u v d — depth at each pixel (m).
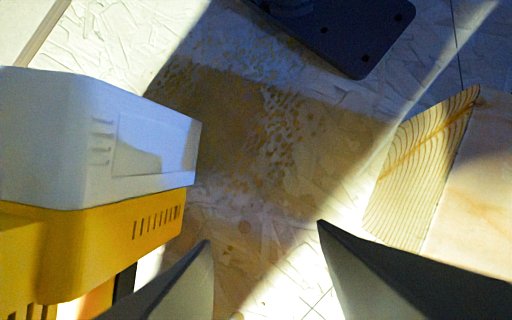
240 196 0.210
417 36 0.201
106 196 0.109
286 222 0.205
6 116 0.095
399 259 0.057
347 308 0.079
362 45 0.194
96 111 0.097
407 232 0.122
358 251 0.065
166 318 0.060
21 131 0.095
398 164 0.166
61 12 0.238
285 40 0.213
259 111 0.212
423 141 0.144
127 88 0.228
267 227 0.206
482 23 0.196
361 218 0.198
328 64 0.208
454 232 0.107
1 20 0.234
